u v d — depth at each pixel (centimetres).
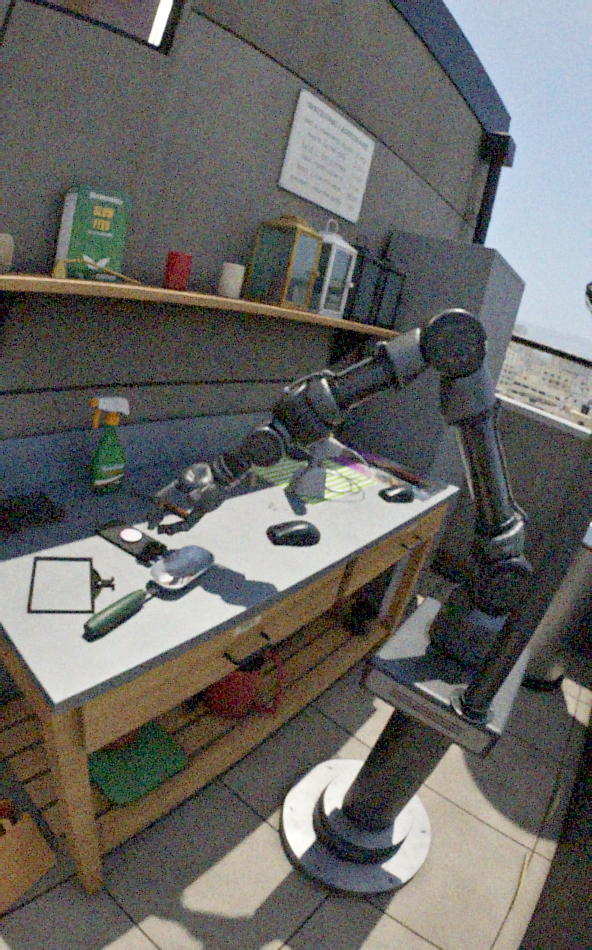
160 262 103.4
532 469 237.7
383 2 108.7
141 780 101.7
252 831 116.0
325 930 89.8
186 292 95.3
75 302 91.8
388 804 102.9
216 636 75.9
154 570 79.2
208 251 112.3
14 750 100.5
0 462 91.2
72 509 94.8
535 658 192.8
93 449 109.3
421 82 142.8
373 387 73.9
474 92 172.1
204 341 124.9
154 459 126.2
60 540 83.5
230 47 85.5
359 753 150.5
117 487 106.7
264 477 133.7
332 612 187.4
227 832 114.2
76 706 54.5
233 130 99.4
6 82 57.9
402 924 92.6
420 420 175.6
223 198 107.8
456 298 157.0
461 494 267.6
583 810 116.7
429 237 158.0
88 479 109.1
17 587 68.5
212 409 138.4
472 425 72.7
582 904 73.6
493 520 78.6
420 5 119.1
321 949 84.5
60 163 74.4
